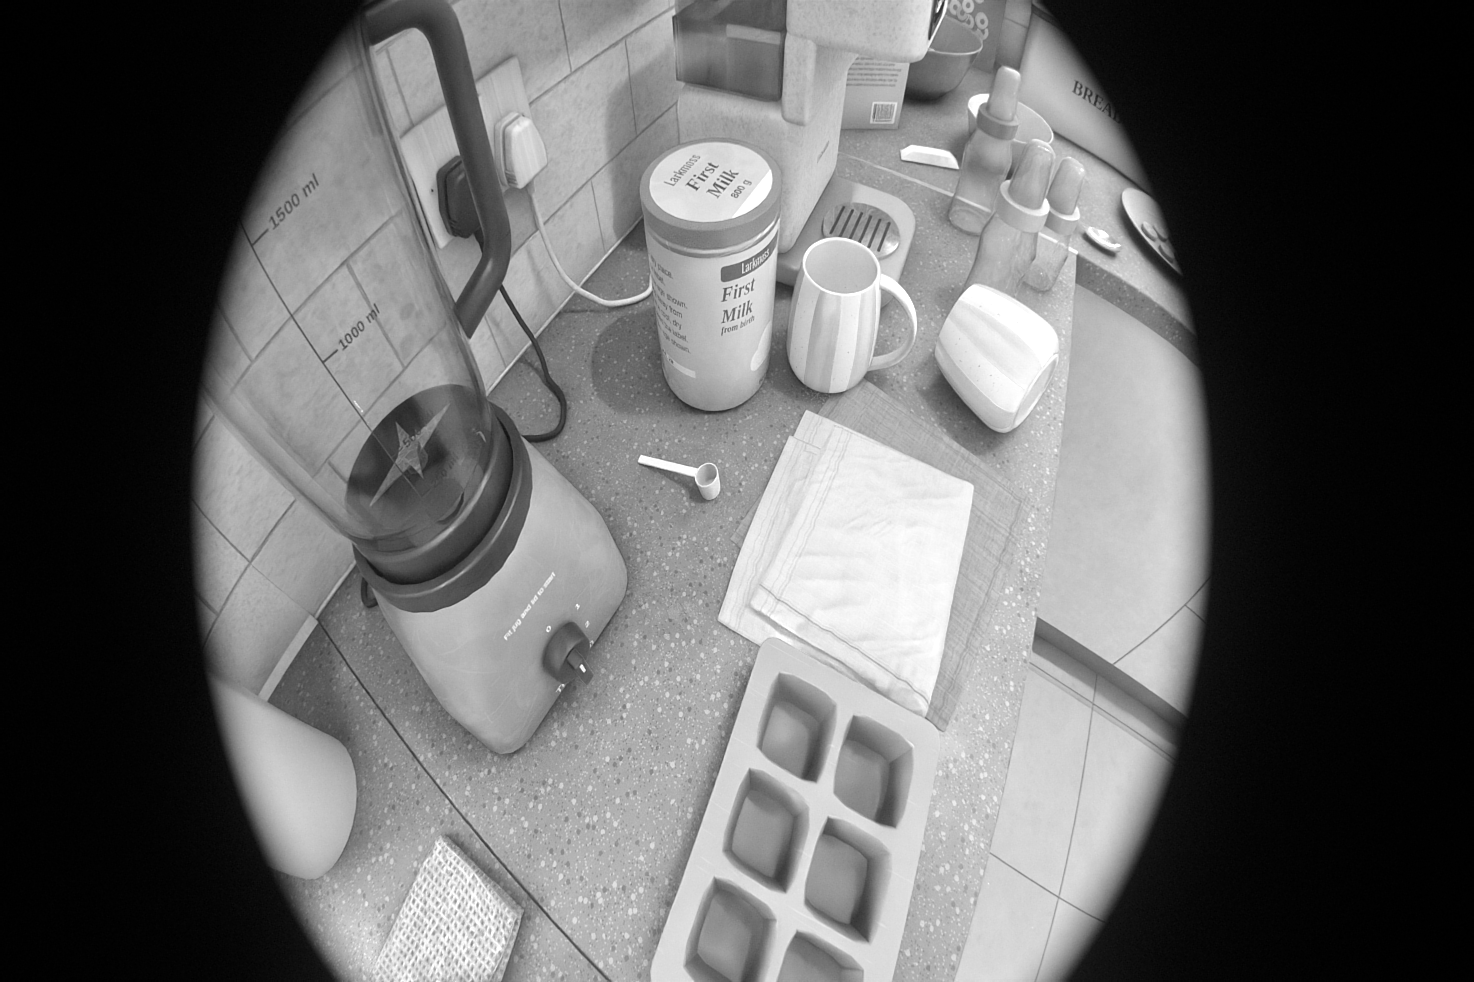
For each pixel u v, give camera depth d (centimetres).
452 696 29.0
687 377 47.0
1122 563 88.9
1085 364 72.1
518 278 51.5
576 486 46.6
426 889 30.4
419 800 34.2
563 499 32.2
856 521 42.0
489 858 32.4
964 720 34.7
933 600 38.0
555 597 31.8
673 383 49.5
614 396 51.7
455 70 19.2
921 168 70.5
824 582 39.6
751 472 46.2
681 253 37.5
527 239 50.7
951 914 29.1
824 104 49.2
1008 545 40.9
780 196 37.8
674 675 37.8
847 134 76.2
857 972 25.7
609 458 47.9
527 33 41.0
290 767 27.8
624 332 56.3
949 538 40.3
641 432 49.2
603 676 38.1
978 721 34.6
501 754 35.7
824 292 42.0
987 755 33.4
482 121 21.5
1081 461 82.7
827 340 44.2
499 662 29.4
